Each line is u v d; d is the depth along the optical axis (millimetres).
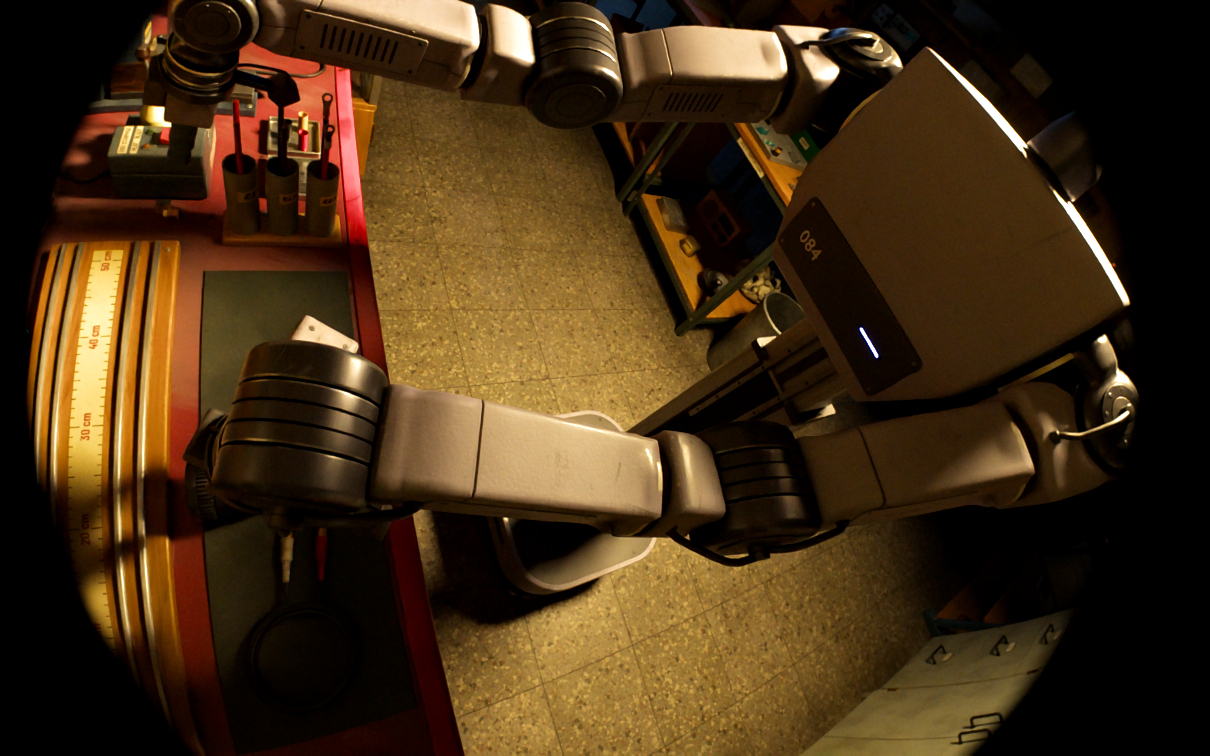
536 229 2075
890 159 437
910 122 416
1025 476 325
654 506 298
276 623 395
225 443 194
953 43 3082
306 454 191
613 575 1471
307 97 729
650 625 1442
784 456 346
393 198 1806
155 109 495
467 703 1129
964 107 374
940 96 389
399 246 1711
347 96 771
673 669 1403
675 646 1443
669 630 1461
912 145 418
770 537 329
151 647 332
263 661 384
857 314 488
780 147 1837
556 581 1128
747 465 341
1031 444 335
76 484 361
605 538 1238
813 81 465
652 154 2210
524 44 413
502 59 404
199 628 374
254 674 365
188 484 374
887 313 456
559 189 2284
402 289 1631
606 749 1208
